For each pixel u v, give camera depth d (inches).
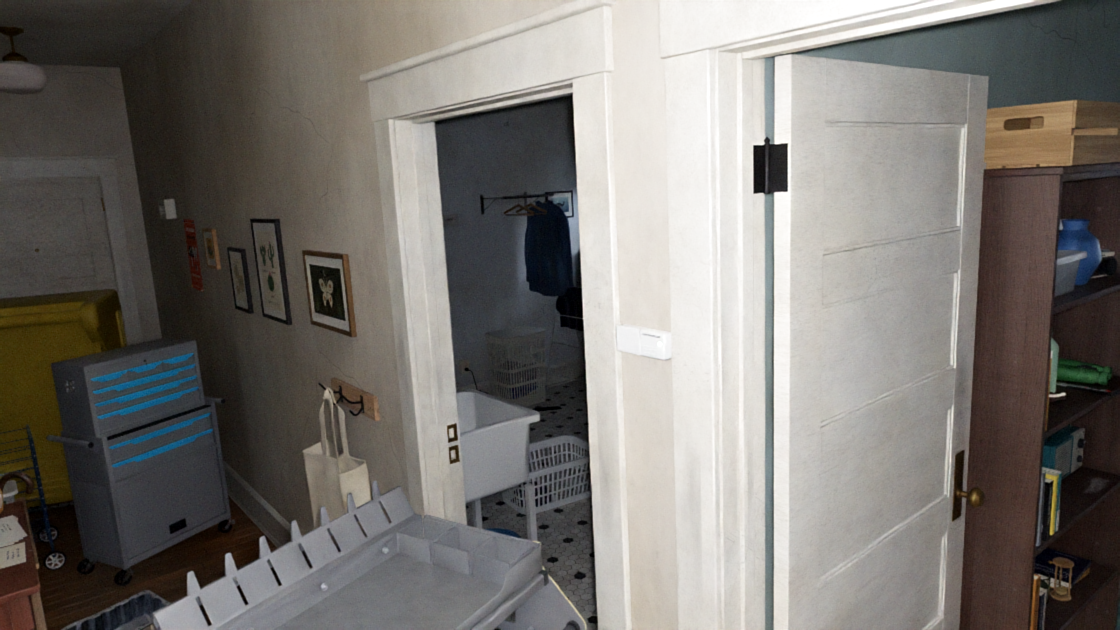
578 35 59.91
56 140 208.74
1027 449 78.90
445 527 71.71
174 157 179.90
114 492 141.85
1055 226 73.64
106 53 194.49
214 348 178.36
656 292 58.71
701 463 56.79
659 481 61.89
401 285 92.39
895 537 71.49
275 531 158.06
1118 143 82.55
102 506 143.80
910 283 67.90
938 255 70.68
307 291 119.04
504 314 254.55
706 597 58.65
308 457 117.86
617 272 61.64
